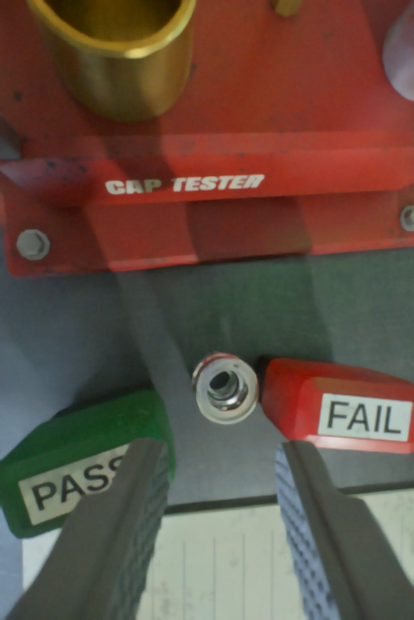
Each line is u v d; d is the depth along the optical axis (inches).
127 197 5.87
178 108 4.48
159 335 7.25
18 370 6.79
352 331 8.01
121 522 2.51
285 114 4.73
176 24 3.30
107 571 2.10
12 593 6.90
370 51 4.92
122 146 4.42
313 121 4.81
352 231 7.34
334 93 4.85
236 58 4.59
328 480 3.01
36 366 6.85
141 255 6.60
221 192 6.12
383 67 4.97
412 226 7.49
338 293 7.92
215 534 7.47
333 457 8.03
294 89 4.74
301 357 7.81
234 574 7.57
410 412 5.28
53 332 6.88
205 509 7.53
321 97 4.82
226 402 6.54
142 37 4.08
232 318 7.51
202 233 6.79
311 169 5.44
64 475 4.43
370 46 4.92
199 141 4.57
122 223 6.52
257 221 6.97
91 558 2.16
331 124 4.85
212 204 6.81
